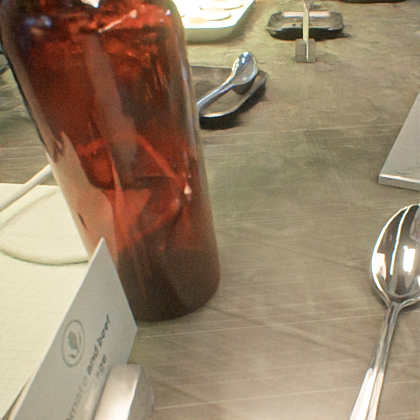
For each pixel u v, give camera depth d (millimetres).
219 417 172
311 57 565
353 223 276
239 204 297
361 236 265
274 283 233
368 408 166
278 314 215
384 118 412
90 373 147
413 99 451
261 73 490
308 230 271
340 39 667
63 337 130
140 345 201
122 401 152
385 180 309
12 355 198
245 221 280
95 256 154
